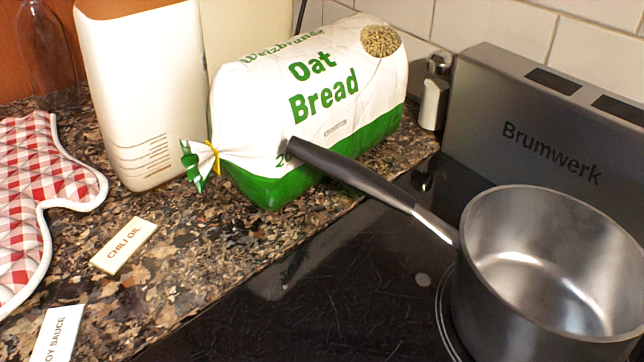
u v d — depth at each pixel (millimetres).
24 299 367
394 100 537
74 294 388
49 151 497
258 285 402
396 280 411
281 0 633
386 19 659
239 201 485
